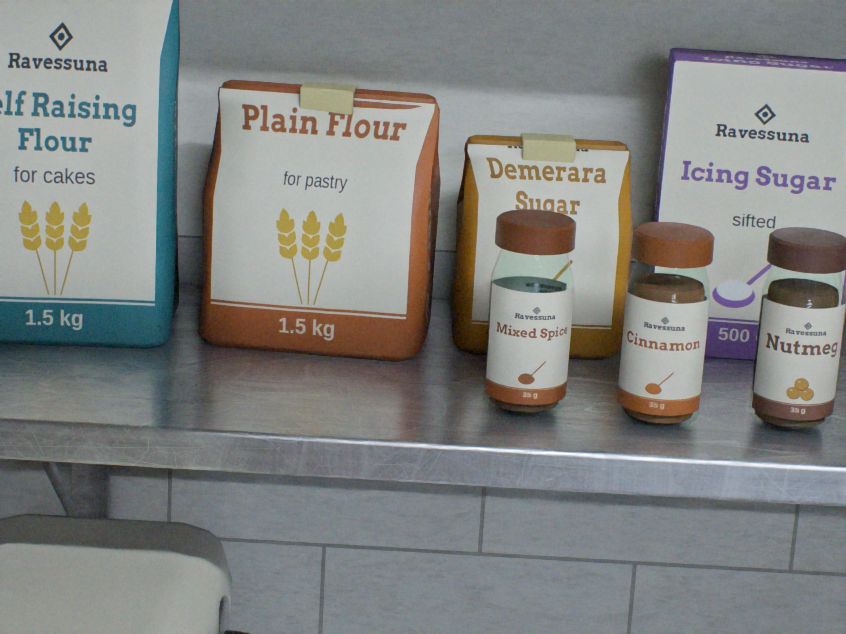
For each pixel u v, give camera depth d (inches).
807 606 52.45
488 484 40.66
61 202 43.88
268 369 44.24
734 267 46.05
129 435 40.47
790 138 45.13
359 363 44.97
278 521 52.01
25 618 40.93
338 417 41.57
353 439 40.47
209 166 44.92
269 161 44.63
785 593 52.36
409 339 44.95
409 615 52.70
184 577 43.51
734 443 41.38
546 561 52.21
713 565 52.17
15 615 41.03
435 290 50.20
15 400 41.48
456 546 52.13
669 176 45.58
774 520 51.79
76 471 51.47
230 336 45.28
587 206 45.36
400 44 48.52
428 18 48.33
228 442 40.48
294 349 45.26
